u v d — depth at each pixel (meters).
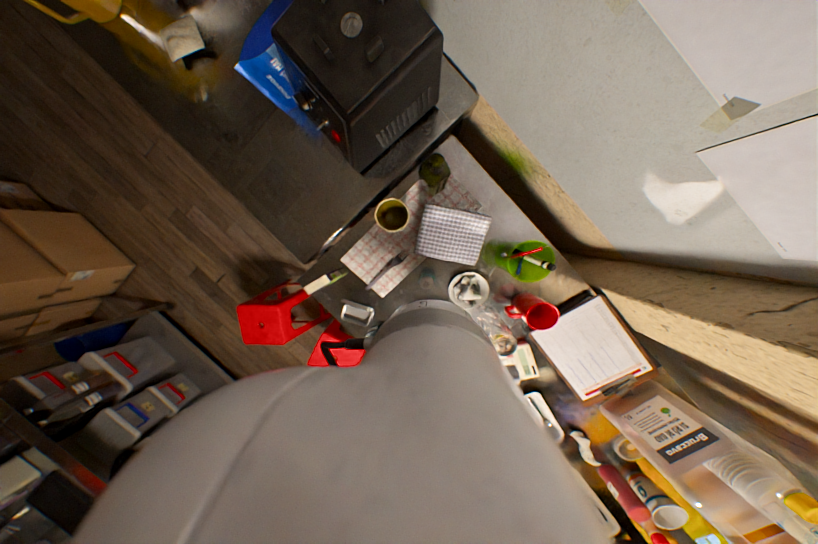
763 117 0.211
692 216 0.336
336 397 0.054
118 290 1.664
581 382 0.576
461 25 0.407
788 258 0.279
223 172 0.587
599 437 0.629
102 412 1.203
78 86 1.390
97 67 1.355
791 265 0.283
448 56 0.500
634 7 0.224
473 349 0.076
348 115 0.359
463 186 0.531
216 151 0.578
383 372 0.063
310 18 0.331
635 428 0.517
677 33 0.213
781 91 0.192
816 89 0.179
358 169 0.514
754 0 0.171
